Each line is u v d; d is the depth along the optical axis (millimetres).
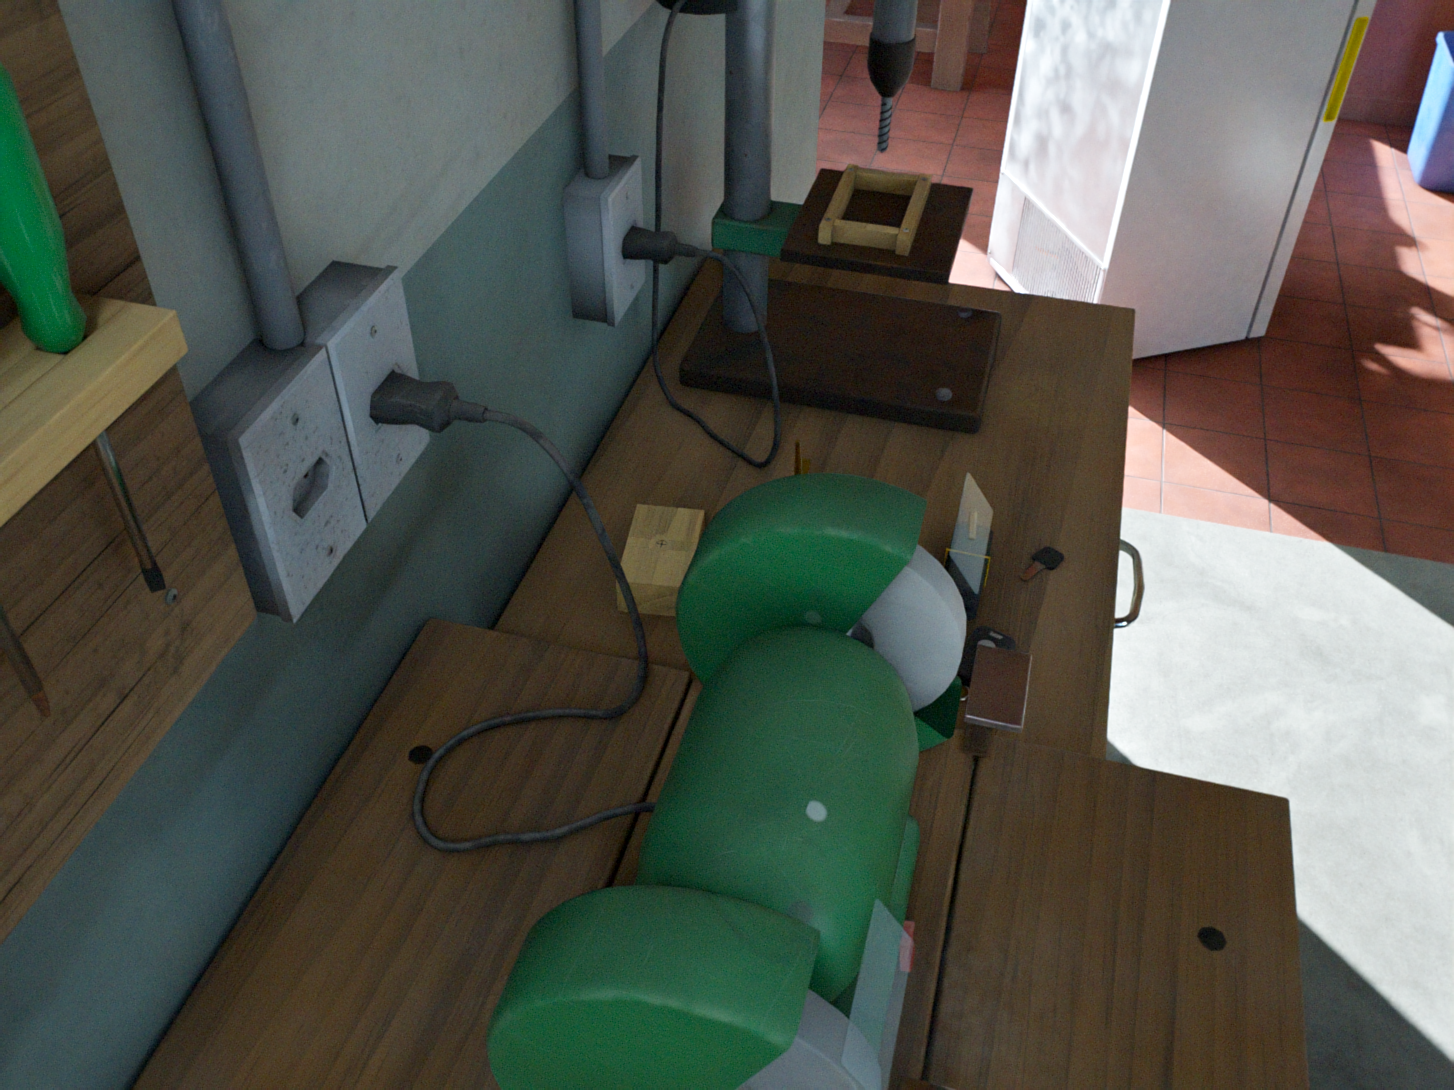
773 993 486
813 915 568
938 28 3812
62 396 424
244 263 629
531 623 1074
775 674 649
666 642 1060
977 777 834
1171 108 2407
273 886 767
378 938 742
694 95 1376
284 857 782
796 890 568
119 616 548
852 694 644
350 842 791
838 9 3969
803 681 643
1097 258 2640
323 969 727
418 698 879
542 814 808
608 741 853
